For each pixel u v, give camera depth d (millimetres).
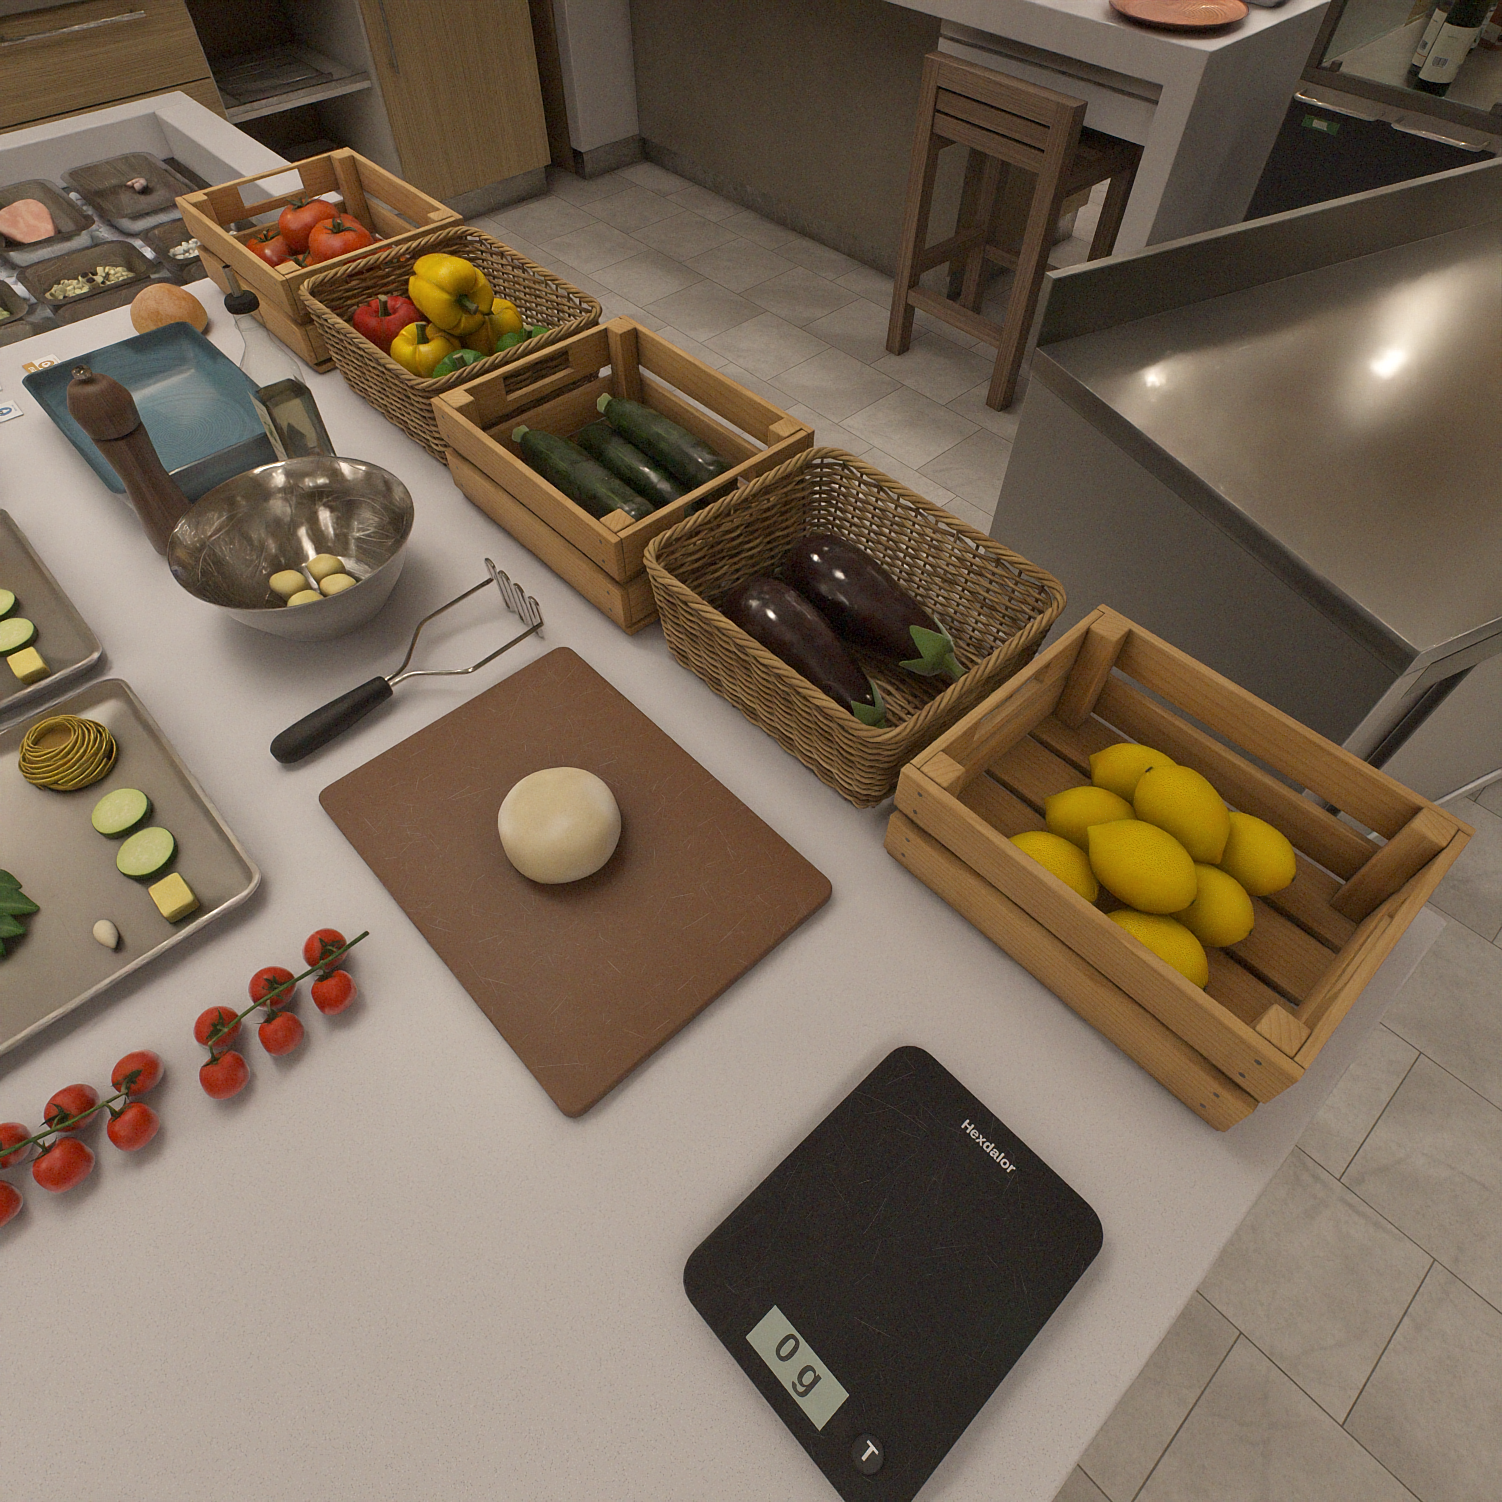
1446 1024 1629
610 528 823
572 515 844
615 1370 550
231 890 740
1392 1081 1569
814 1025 678
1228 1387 1309
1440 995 1661
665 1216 601
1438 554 1098
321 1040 670
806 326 3048
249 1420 535
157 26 2534
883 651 842
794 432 912
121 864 744
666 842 757
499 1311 568
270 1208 603
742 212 3555
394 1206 604
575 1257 586
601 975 687
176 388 1165
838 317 3083
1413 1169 1484
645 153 3834
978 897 683
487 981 684
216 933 720
